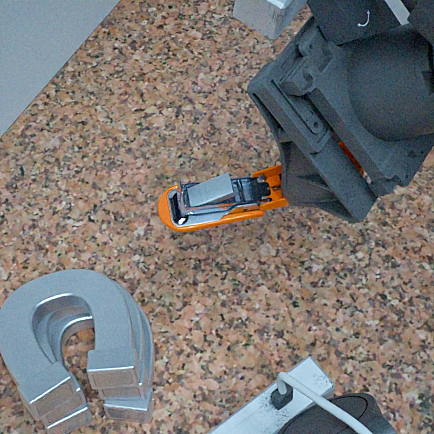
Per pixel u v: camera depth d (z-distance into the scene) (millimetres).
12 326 662
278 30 395
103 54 920
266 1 383
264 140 846
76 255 772
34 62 857
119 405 661
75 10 890
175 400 690
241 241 777
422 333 720
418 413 680
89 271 697
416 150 460
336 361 707
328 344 716
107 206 803
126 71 905
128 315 662
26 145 848
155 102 878
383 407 683
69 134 855
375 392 691
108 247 776
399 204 798
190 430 675
